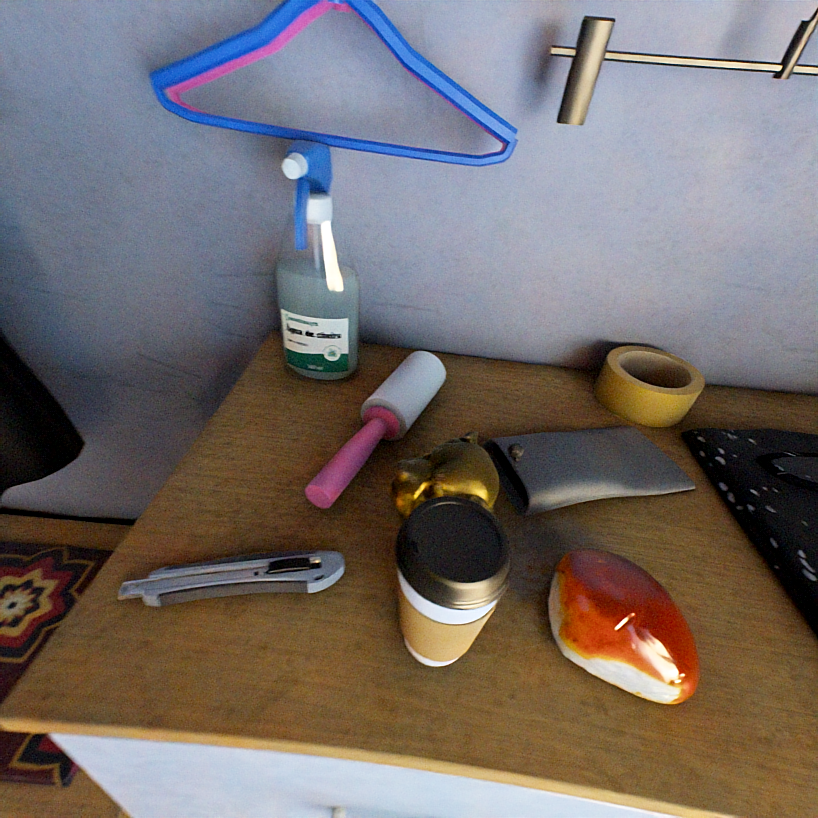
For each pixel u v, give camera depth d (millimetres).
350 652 301
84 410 729
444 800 298
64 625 302
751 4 390
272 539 359
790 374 588
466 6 401
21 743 628
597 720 288
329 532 368
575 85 381
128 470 811
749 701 308
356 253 534
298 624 311
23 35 445
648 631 280
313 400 496
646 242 502
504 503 409
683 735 288
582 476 408
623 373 515
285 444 440
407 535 243
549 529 392
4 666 694
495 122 390
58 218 545
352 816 340
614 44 409
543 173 469
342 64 431
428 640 265
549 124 445
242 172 494
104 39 440
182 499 381
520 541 379
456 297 557
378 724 274
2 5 434
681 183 467
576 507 414
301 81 442
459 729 276
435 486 339
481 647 311
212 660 292
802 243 495
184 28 428
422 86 435
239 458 420
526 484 394
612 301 545
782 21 395
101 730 267
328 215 422
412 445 456
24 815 585
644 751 279
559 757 272
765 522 402
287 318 475
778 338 560
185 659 291
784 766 283
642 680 283
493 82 429
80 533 866
